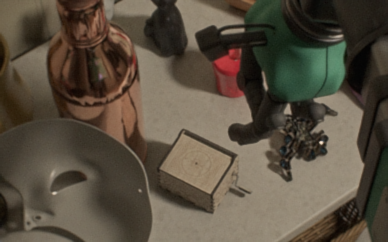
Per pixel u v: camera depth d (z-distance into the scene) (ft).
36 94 3.472
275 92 2.463
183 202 3.239
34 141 2.922
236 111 3.422
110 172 2.987
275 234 3.174
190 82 3.488
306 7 2.222
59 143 2.957
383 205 1.746
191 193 3.177
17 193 3.264
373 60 1.882
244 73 2.641
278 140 3.359
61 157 2.996
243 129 2.704
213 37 2.349
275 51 2.415
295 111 2.660
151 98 3.455
